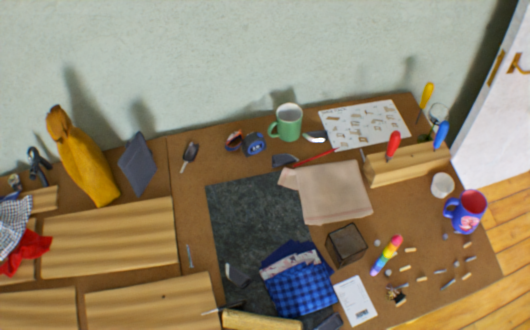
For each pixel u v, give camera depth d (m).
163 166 1.127
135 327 0.833
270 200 1.053
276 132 1.192
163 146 1.170
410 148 1.064
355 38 1.076
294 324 0.764
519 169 1.875
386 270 0.930
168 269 0.943
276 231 1.000
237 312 0.783
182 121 1.203
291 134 1.136
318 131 1.173
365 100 1.269
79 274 0.914
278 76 1.143
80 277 0.920
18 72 0.842
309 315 0.869
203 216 1.031
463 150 1.460
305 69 1.143
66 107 1.009
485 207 0.910
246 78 1.119
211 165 1.126
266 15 0.945
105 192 0.996
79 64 0.903
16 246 0.944
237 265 0.947
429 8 1.018
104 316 0.844
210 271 0.941
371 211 1.012
